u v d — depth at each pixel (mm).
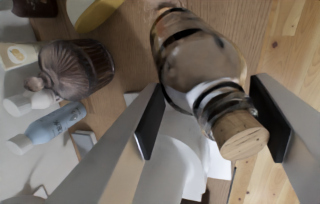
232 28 240
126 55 315
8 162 356
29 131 315
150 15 269
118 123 54
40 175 424
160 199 195
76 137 444
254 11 223
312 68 872
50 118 342
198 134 287
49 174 447
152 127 60
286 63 899
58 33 344
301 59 870
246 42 241
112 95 369
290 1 789
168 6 254
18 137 298
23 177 388
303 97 943
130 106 61
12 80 342
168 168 231
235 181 1368
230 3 228
